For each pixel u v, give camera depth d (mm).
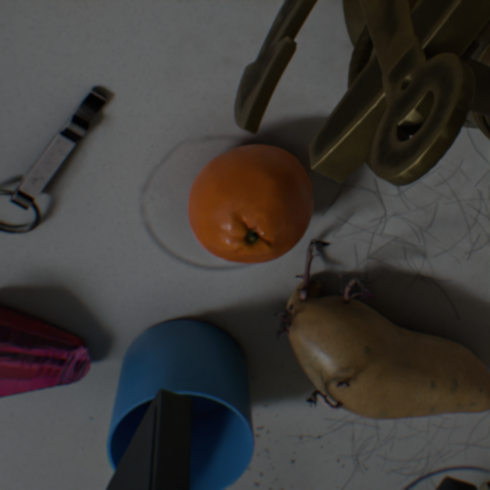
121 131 596
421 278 656
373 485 724
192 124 598
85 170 604
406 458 717
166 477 141
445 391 637
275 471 711
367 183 625
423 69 379
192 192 585
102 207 615
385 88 396
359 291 656
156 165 607
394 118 378
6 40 567
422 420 704
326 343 619
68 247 624
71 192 609
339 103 423
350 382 620
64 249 624
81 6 563
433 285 659
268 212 569
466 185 632
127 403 604
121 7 566
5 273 627
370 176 623
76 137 584
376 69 411
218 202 570
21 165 599
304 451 706
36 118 588
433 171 625
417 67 384
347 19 577
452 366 641
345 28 583
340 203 629
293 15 519
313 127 606
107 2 564
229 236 570
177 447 146
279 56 508
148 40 575
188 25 573
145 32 573
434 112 357
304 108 600
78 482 699
